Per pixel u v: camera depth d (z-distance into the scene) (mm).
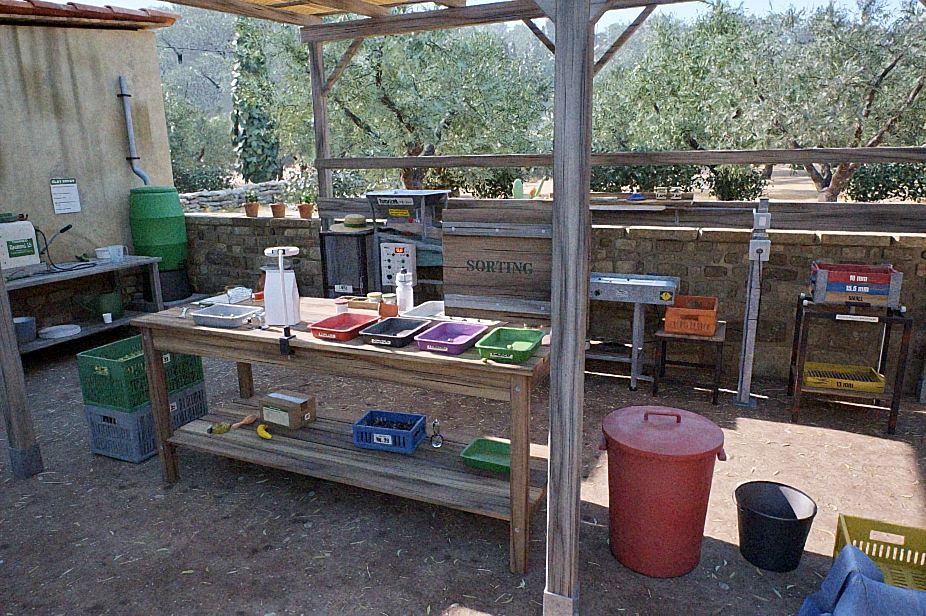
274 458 2901
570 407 1909
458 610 2250
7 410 3178
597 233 4682
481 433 3680
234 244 6195
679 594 2306
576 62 1672
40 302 5411
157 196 5875
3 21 5060
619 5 4164
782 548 2366
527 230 1911
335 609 2268
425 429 3061
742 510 2414
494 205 4812
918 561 2136
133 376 3325
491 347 2268
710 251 4419
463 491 2583
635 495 2338
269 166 26571
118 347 3593
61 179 5473
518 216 1932
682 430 2341
